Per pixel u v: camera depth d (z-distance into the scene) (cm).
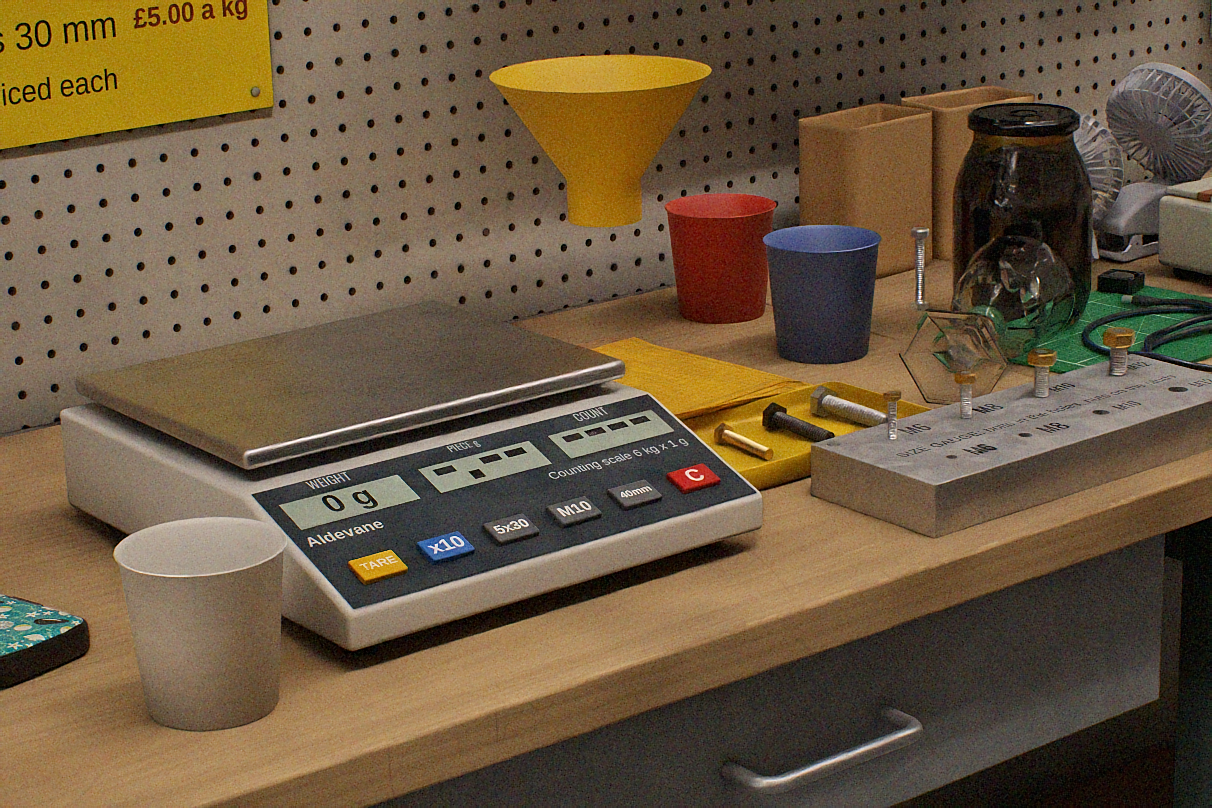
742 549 154.4
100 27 179.0
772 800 150.1
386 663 139.1
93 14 178.4
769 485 164.7
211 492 146.2
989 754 161.1
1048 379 170.3
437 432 153.4
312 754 128.1
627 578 150.3
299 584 140.1
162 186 185.1
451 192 200.7
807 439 172.9
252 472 147.1
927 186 217.6
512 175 203.9
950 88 231.6
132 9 180.2
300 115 190.9
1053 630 162.4
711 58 213.9
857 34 223.3
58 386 183.3
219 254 189.2
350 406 152.0
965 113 218.8
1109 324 199.0
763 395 177.7
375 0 192.8
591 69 193.8
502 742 133.7
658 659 139.2
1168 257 212.2
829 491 161.9
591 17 205.4
